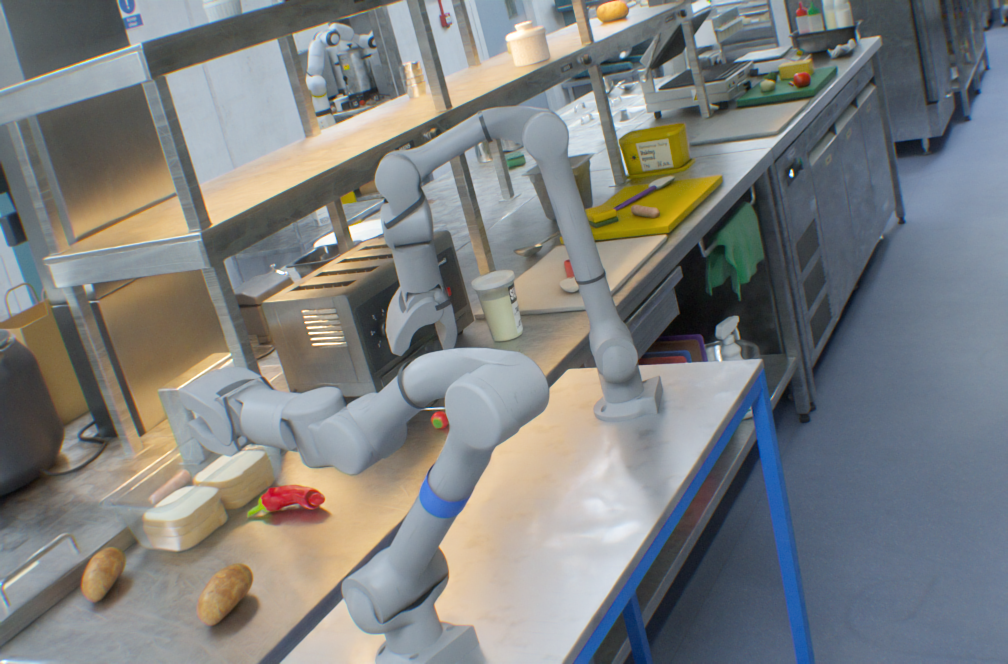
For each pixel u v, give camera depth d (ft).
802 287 12.080
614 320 5.793
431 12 25.660
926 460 10.599
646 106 14.296
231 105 19.861
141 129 7.847
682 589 9.668
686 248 9.000
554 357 7.138
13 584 5.571
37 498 7.004
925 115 20.750
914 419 11.440
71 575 5.603
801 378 11.836
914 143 22.216
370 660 4.308
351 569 5.170
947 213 17.500
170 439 7.456
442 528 3.773
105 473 7.141
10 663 4.976
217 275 6.362
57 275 6.918
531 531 4.985
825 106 13.699
